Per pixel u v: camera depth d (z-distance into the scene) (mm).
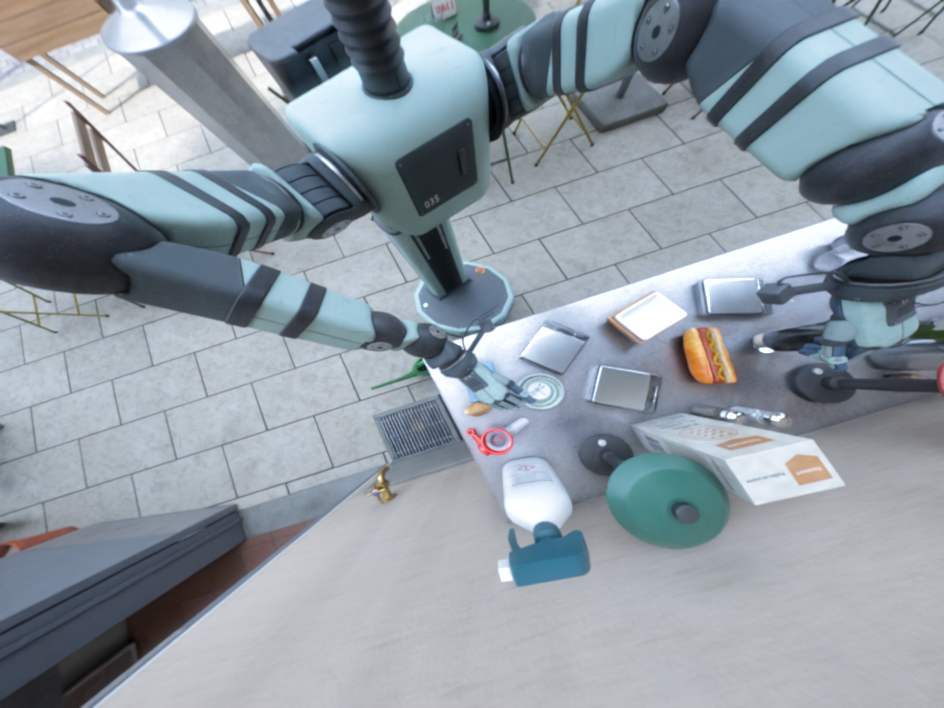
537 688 231
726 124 222
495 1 1030
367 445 1422
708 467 332
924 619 198
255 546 1370
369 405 1465
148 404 1588
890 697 169
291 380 1537
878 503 302
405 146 347
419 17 1050
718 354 471
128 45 1063
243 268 214
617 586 302
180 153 1984
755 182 1528
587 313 558
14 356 1747
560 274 1521
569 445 509
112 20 1072
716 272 551
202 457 1491
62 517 1495
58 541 1273
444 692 251
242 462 1466
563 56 289
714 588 267
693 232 1500
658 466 313
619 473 324
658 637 241
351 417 1461
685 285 552
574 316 559
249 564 1355
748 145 219
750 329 522
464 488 731
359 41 267
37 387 1683
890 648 189
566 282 1508
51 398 1658
